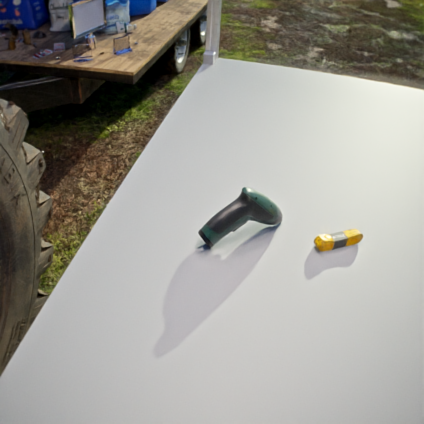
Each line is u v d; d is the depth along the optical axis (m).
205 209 0.875
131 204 0.876
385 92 1.404
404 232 0.849
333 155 1.063
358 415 0.551
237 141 1.090
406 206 0.917
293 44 4.433
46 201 1.393
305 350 0.631
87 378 0.578
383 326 0.668
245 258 0.774
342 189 0.953
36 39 2.513
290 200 0.912
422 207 0.917
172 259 0.764
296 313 0.684
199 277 0.734
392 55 4.384
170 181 0.944
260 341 0.641
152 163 0.995
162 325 0.655
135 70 2.155
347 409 0.558
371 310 0.693
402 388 0.582
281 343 0.639
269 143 1.091
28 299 1.360
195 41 4.078
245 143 1.084
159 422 0.536
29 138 2.666
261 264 0.765
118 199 0.887
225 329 0.655
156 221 0.840
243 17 5.158
